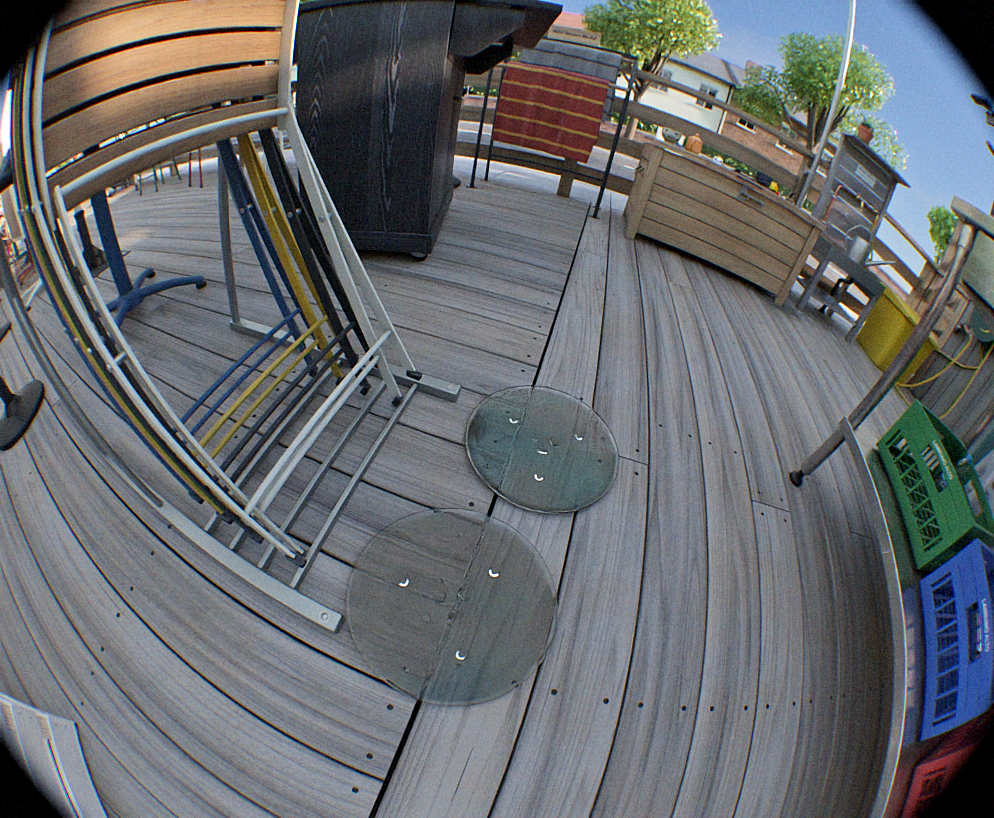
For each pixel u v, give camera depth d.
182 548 0.445
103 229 0.574
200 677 0.320
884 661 0.369
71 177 0.124
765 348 1.228
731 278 1.761
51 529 0.339
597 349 0.979
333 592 0.471
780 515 0.671
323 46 0.580
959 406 0.996
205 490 0.362
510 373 0.854
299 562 0.414
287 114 0.353
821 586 0.541
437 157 0.949
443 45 0.627
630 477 0.697
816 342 1.473
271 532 0.511
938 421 0.399
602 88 1.405
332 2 0.465
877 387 0.493
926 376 1.387
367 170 0.903
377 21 0.547
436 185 1.057
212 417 0.635
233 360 0.761
